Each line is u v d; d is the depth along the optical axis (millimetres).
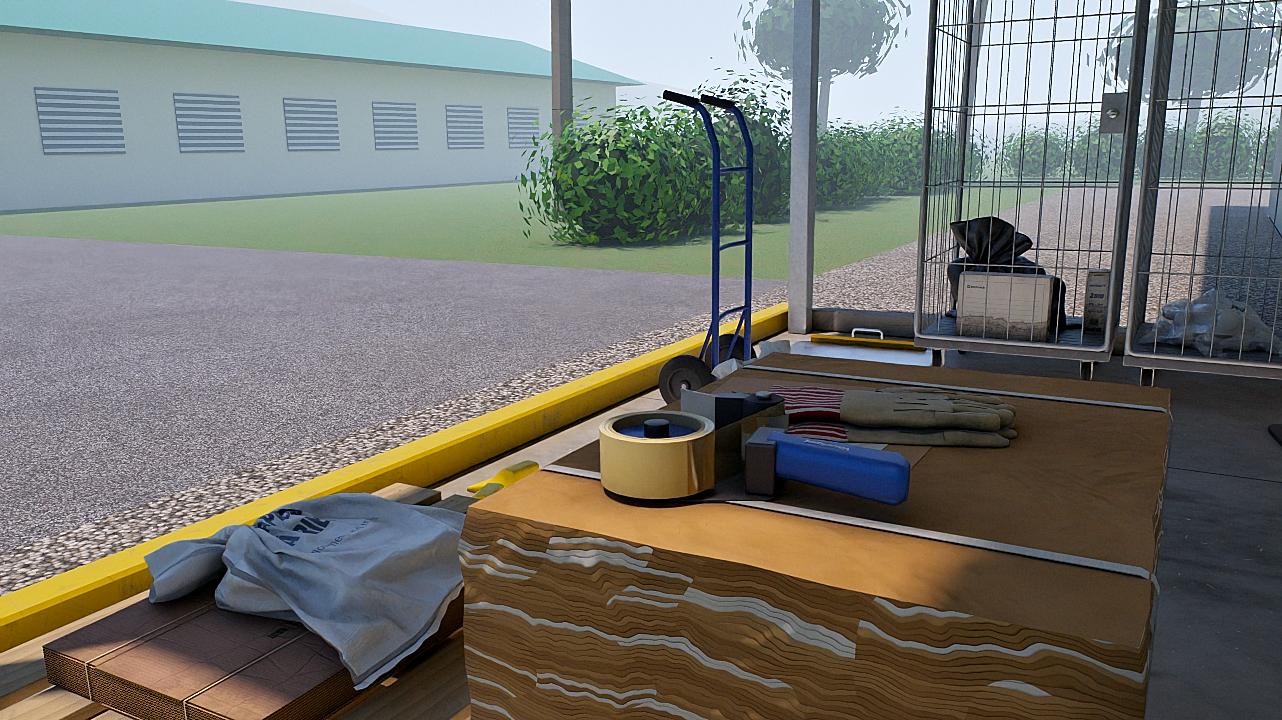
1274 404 3544
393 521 1731
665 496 779
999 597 619
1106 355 3590
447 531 1657
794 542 710
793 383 1177
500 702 813
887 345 4602
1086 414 1030
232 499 2799
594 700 757
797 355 1341
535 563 762
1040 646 579
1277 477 2784
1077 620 588
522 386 4078
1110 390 1127
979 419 930
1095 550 688
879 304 6009
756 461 791
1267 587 2105
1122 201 3439
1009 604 610
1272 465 2886
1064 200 16135
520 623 782
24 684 1527
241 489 2882
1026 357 4380
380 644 1440
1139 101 4018
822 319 5056
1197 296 6118
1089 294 3892
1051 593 624
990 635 592
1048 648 577
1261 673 1767
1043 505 775
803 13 4655
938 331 3847
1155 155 3846
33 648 1639
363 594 1481
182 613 1615
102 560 2074
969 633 598
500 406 3766
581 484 840
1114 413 1032
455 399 3883
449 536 1650
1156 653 1842
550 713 787
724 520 754
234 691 1379
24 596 1910
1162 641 1885
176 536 2198
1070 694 572
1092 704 568
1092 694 566
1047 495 796
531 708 797
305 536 1637
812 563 674
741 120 3617
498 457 3078
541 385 4090
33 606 1869
